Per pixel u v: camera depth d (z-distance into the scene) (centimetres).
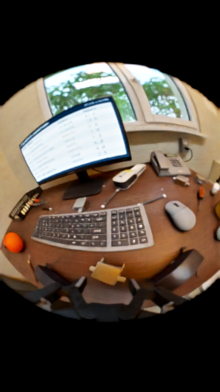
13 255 13.8
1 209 31.3
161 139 40.6
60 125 21.6
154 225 19.3
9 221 36.5
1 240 20.1
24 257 14.7
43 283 5.7
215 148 30.7
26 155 28.3
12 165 42.8
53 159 31.2
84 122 21.8
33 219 33.4
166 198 25.1
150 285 7.2
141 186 33.7
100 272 10.8
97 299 5.8
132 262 13.4
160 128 30.9
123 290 7.7
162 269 9.6
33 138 23.2
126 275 11.0
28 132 29.4
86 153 30.0
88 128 23.5
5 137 21.6
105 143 27.4
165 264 10.3
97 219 23.2
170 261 10.4
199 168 52.1
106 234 19.6
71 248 17.9
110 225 21.4
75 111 18.2
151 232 17.0
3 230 26.8
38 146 26.4
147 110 27.8
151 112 28.4
